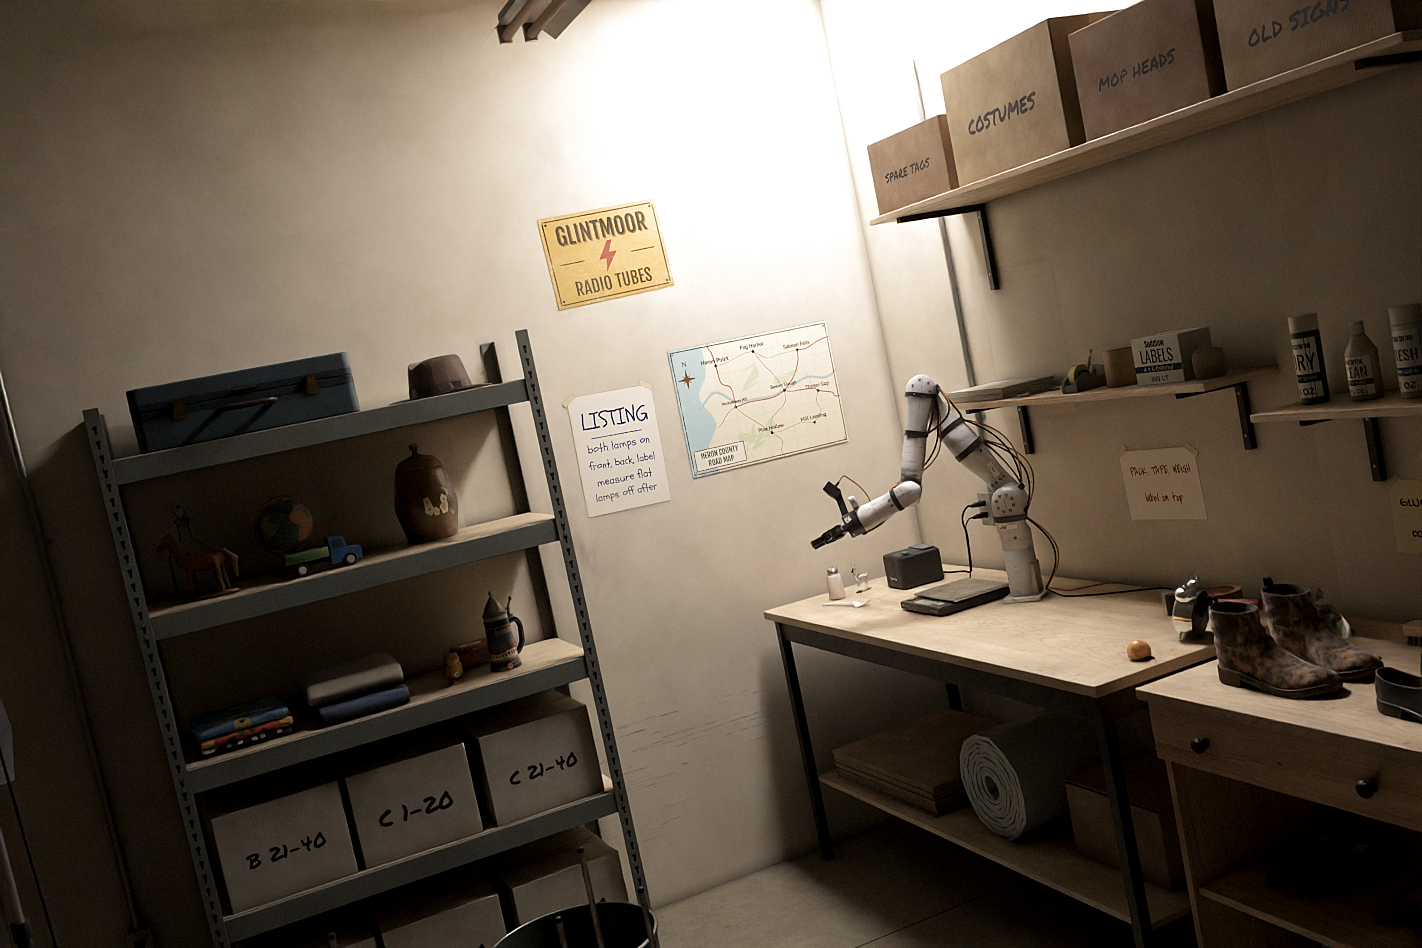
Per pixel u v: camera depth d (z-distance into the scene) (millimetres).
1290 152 3031
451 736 3914
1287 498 3265
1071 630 3483
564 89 4354
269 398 3550
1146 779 3395
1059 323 3907
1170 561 3698
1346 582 3157
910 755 4311
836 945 3955
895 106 4430
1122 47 3001
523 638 4034
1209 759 2804
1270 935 3070
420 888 4027
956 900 4092
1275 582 3361
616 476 4428
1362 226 2902
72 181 3784
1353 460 3061
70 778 3786
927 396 3953
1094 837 3451
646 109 4467
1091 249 3710
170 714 3481
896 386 4818
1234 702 2728
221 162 3940
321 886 3652
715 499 4570
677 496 4515
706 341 4555
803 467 4703
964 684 3526
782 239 4668
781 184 4666
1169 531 3675
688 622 4532
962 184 3671
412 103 4160
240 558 3964
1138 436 3704
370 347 4112
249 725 3626
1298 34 2572
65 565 3780
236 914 3567
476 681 3884
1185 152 3318
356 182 4094
